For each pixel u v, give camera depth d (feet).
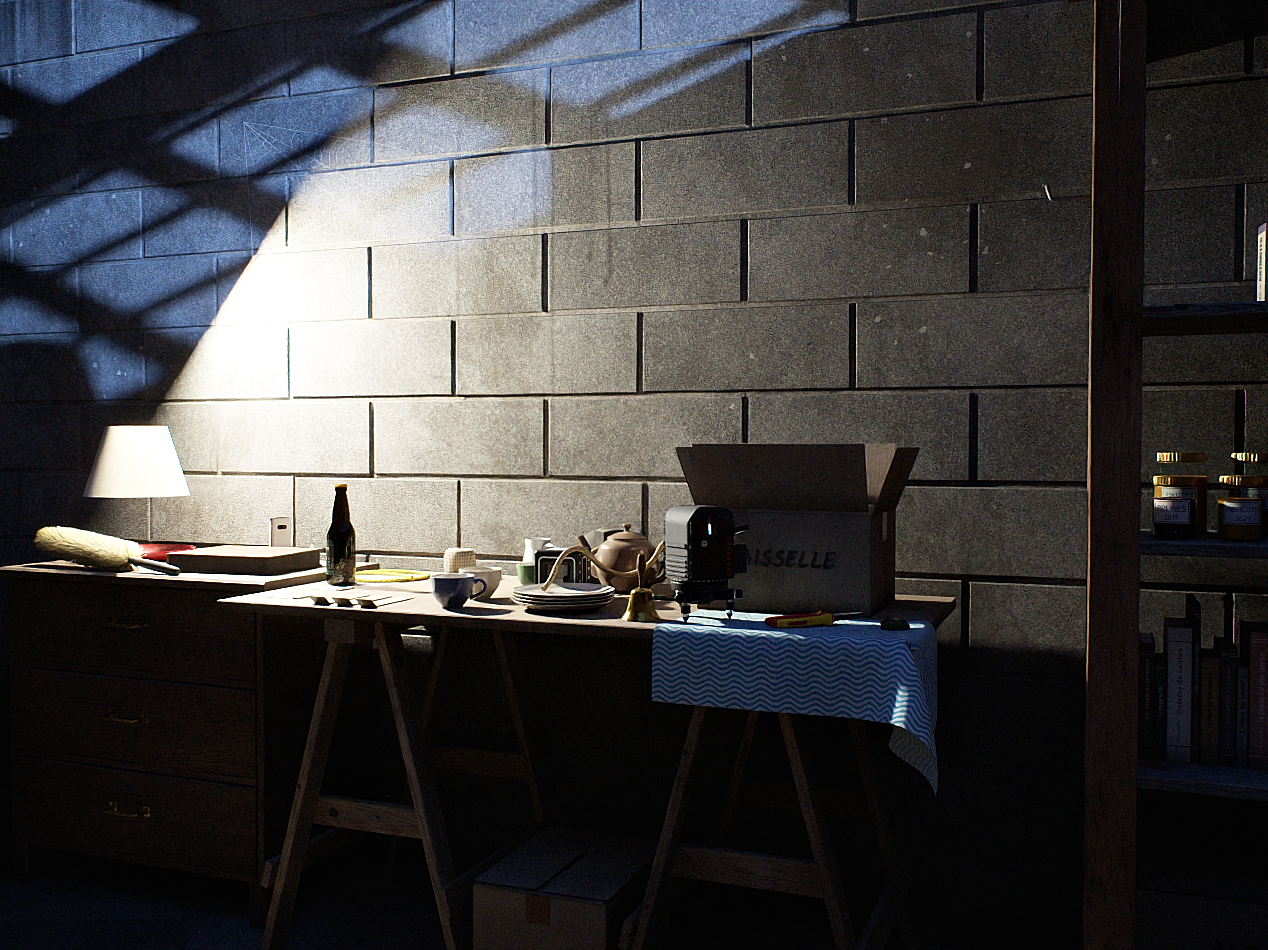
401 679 7.762
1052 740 8.046
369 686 9.852
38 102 11.369
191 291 10.725
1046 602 8.042
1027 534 8.076
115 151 11.022
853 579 7.213
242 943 8.415
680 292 8.974
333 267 10.145
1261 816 7.581
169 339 10.832
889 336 8.395
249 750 8.654
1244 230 7.547
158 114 10.845
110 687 9.142
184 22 10.685
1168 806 7.787
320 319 10.207
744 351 8.798
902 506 8.390
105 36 11.036
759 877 7.004
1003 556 8.138
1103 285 5.601
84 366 11.227
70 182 11.241
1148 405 7.776
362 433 10.071
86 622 9.219
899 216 8.349
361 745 9.754
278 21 10.314
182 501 10.819
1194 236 7.653
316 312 10.221
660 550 8.215
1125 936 5.629
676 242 8.977
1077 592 7.967
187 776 8.885
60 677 9.334
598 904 7.190
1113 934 5.649
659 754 9.123
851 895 8.591
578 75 9.249
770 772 8.794
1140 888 6.754
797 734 6.749
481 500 9.659
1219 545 6.433
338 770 9.462
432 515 9.835
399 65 9.857
